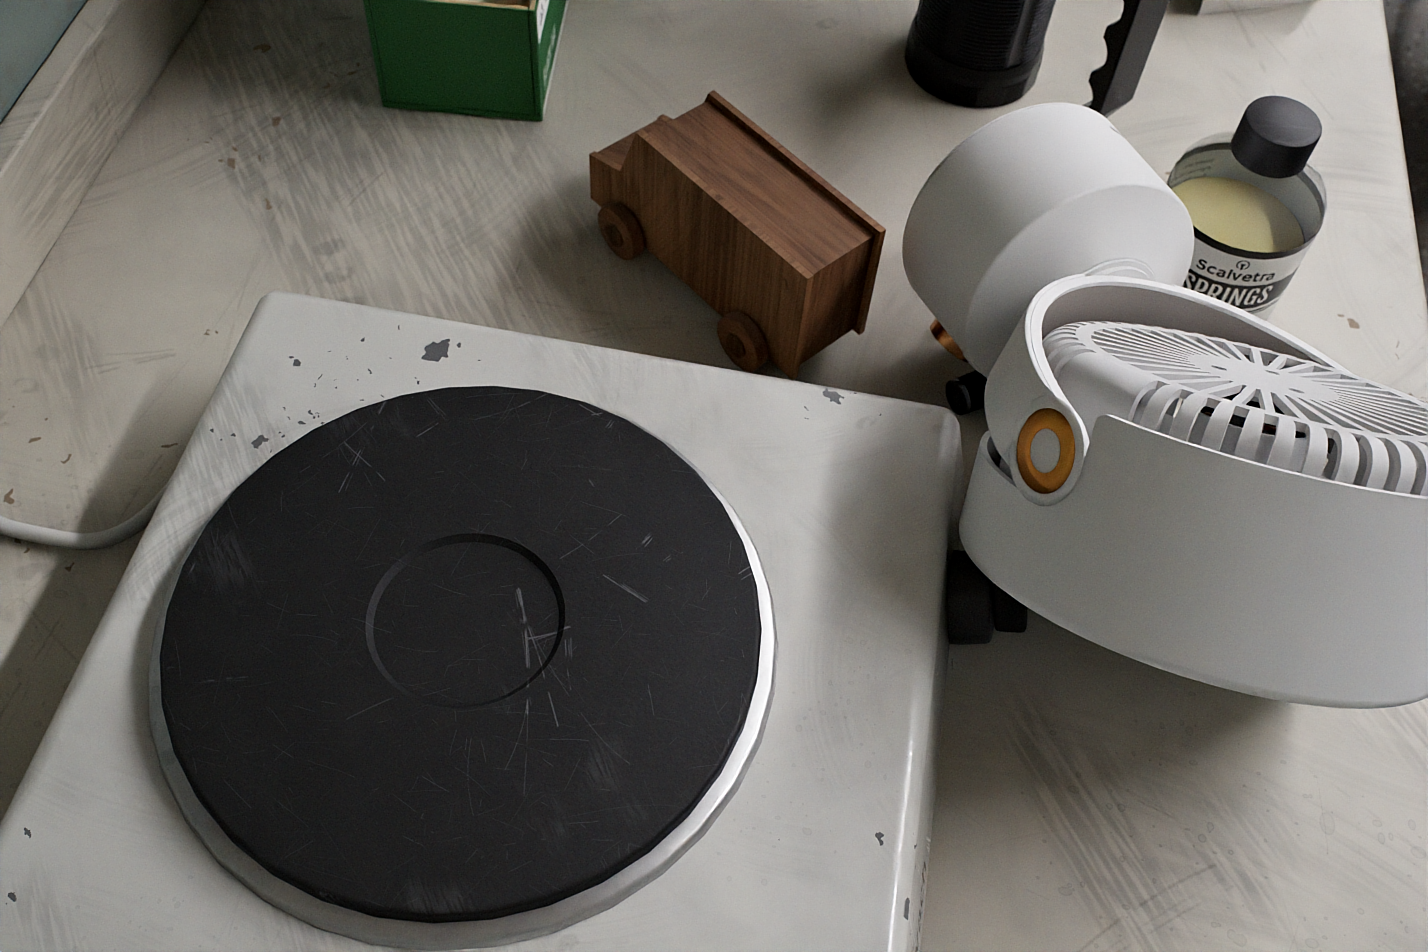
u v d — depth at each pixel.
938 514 0.464
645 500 0.446
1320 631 0.382
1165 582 0.388
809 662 0.430
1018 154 0.497
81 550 0.505
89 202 0.602
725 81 0.668
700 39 0.685
